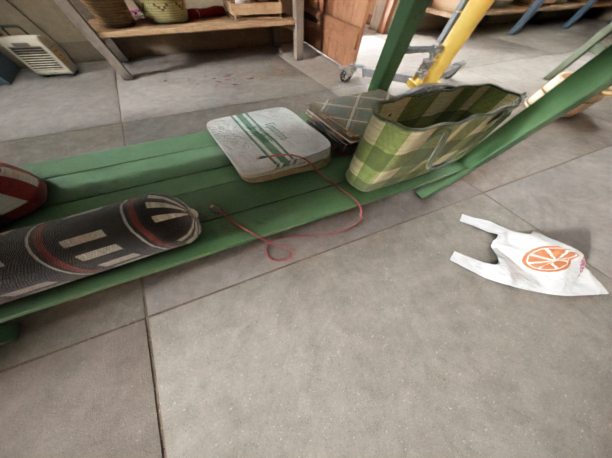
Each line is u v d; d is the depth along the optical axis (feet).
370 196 1.373
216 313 1.467
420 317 1.479
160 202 0.874
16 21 3.516
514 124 1.199
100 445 1.074
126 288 1.558
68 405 1.163
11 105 3.163
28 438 1.084
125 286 1.567
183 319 1.440
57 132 2.757
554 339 1.412
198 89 3.637
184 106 3.260
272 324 1.432
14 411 1.144
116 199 1.312
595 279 1.646
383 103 0.916
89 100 3.308
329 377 1.264
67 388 1.206
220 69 4.217
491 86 1.047
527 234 1.838
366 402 1.198
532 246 1.665
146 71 4.074
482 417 1.170
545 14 7.745
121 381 1.230
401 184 1.448
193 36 4.568
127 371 1.259
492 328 1.445
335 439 1.107
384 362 1.315
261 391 1.218
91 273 0.872
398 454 1.079
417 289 1.599
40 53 3.451
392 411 1.178
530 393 1.238
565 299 1.576
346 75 3.778
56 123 2.887
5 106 3.141
